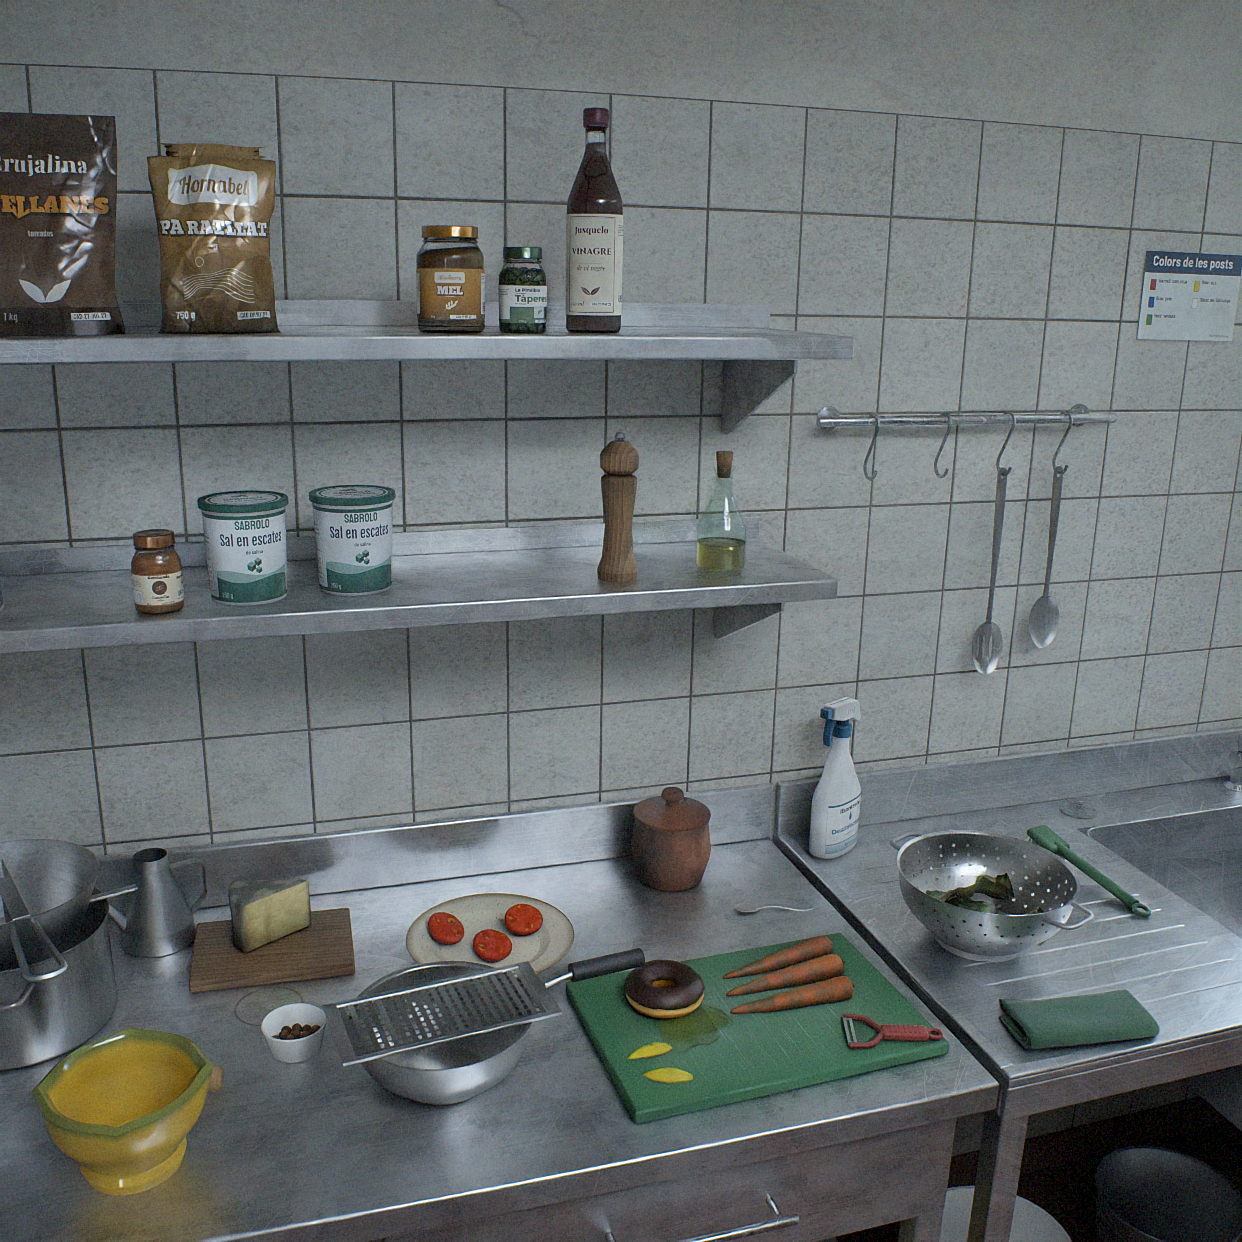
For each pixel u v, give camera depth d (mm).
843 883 1893
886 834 2065
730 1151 1319
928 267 1870
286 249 1589
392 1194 1225
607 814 1938
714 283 1775
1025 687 2144
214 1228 1172
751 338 1516
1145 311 2005
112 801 1715
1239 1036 1525
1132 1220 2271
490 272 1676
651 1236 1358
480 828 1878
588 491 1804
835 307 1842
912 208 1836
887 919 1786
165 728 1711
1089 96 1874
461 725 1844
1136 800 2214
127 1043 1304
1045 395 1995
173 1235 1161
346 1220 1195
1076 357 1993
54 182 1280
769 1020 1505
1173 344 2044
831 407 1876
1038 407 1997
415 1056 1447
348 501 1471
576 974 1444
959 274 1889
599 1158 1284
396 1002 1404
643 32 1649
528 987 1440
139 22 1466
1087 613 2142
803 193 1780
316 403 1653
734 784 2017
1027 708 2158
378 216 1612
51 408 1555
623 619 1876
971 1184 2451
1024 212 1893
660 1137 1318
